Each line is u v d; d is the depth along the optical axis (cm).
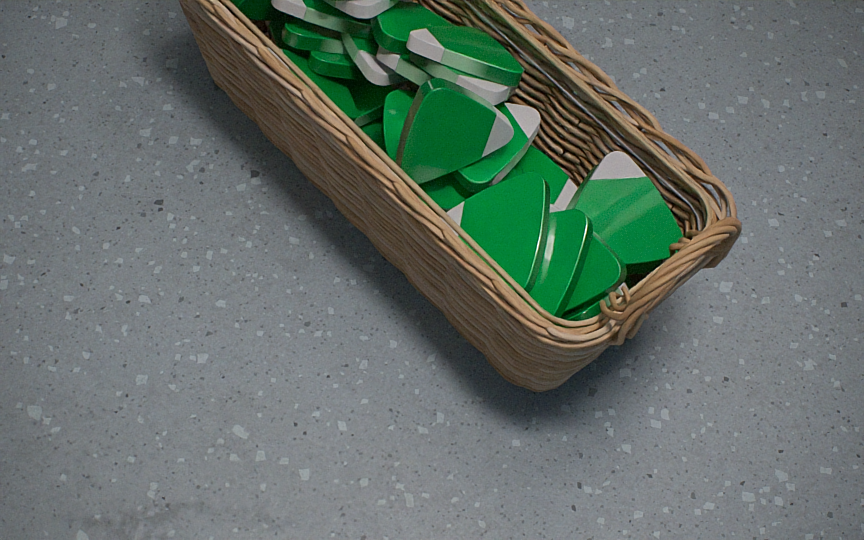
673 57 119.8
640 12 121.9
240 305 105.1
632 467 101.2
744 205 113.0
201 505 97.4
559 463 101.0
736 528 99.6
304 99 97.9
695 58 119.9
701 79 118.9
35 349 102.1
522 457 101.0
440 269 98.3
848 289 109.9
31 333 102.7
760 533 99.6
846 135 117.2
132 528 96.2
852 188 114.6
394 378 103.2
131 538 95.8
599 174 98.6
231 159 111.3
